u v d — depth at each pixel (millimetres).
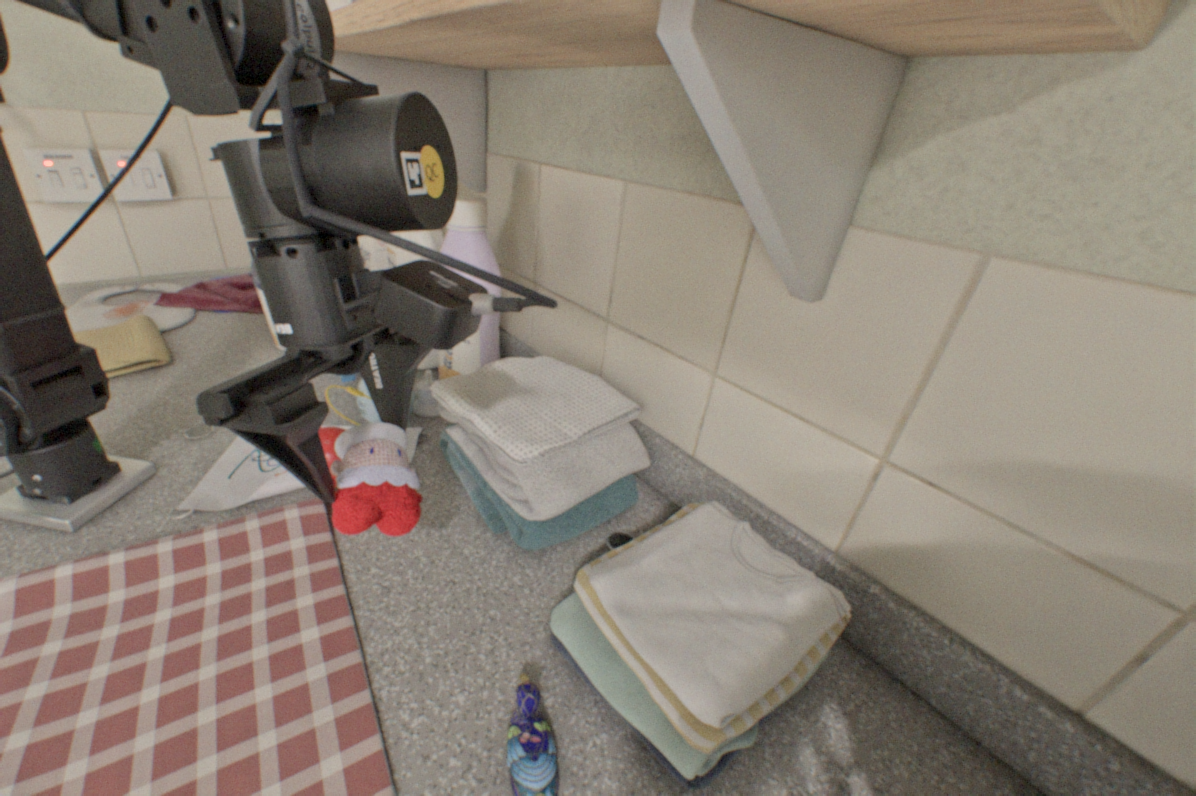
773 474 434
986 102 269
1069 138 248
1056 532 287
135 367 684
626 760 312
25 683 319
